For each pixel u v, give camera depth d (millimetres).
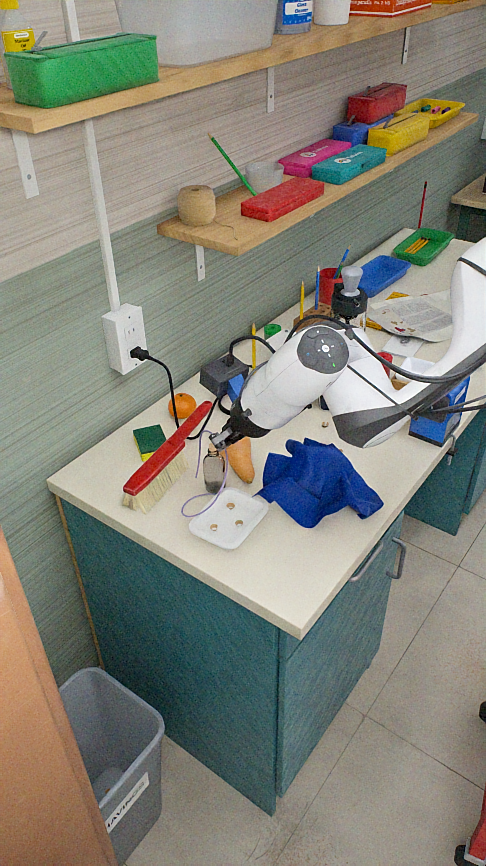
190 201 1244
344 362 866
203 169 1344
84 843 375
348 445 1328
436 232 2112
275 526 1157
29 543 1325
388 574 1470
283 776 1379
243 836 1466
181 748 1623
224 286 1549
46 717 299
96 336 1268
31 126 780
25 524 1296
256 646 1128
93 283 1213
